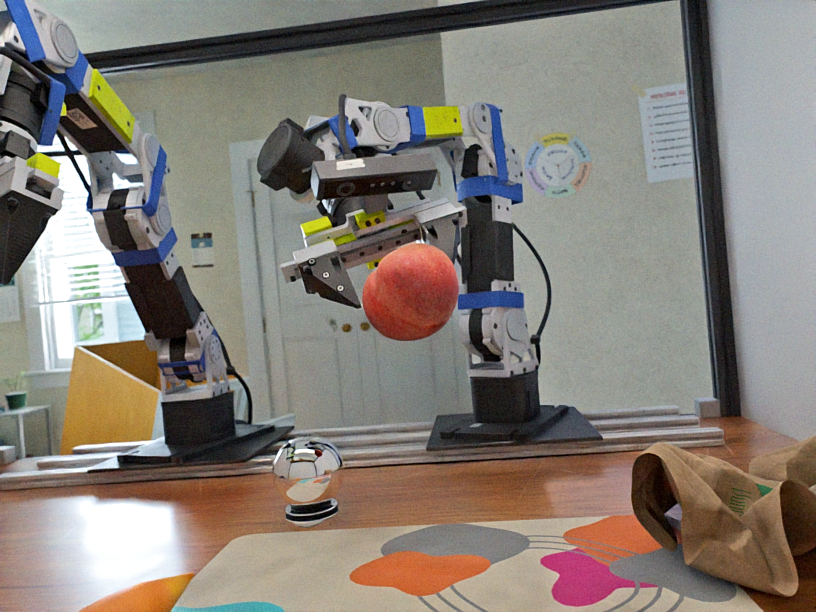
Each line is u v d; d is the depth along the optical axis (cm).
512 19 100.5
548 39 187.6
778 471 57.1
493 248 87.0
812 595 40.9
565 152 187.0
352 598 45.4
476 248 89.7
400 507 65.7
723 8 90.1
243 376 279.2
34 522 72.4
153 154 79.9
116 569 55.7
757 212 84.7
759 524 44.9
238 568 52.8
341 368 377.3
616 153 185.5
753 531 45.3
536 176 188.4
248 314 381.3
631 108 184.8
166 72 380.7
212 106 384.8
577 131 186.8
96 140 75.1
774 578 42.7
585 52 186.3
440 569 49.0
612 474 71.0
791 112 74.0
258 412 381.1
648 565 46.6
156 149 80.9
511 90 189.2
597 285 186.6
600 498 63.2
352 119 73.3
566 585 44.5
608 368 186.4
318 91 376.1
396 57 369.8
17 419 362.6
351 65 373.4
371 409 374.1
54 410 400.5
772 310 82.8
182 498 76.7
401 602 44.1
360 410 375.0
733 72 88.5
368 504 67.7
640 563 47.1
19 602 50.6
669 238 183.8
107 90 71.3
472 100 190.7
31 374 395.2
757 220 84.9
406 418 371.9
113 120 72.2
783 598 40.8
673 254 183.7
